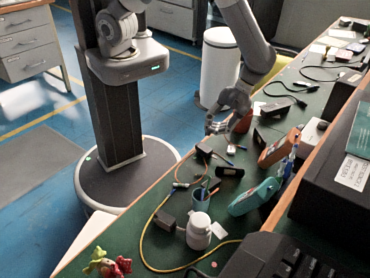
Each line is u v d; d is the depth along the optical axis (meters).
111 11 1.028
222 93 0.985
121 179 1.588
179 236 0.849
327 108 1.191
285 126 1.245
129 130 1.562
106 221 1.180
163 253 0.810
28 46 2.253
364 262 0.402
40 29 2.274
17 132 2.284
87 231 1.147
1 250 1.574
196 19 3.345
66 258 1.068
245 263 0.381
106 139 1.508
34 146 2.163
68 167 2.014
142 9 1.010
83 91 2.746
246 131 1.208
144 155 1.721
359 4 3.000
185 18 3.346
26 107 2.533
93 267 0.710
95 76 1.287
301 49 3.497
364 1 2.968
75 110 2.516
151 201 0.939
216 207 0.926
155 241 0.836
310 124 1.120
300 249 0.392
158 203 0.934
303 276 0.357
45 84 2.821
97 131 1.510
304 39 3.442
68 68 3.070
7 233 1.645
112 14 1.031
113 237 0.844
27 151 2.122
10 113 2.464
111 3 1.020
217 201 0.944
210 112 1.026
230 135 1.195
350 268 0.395
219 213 0.910
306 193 0.397
